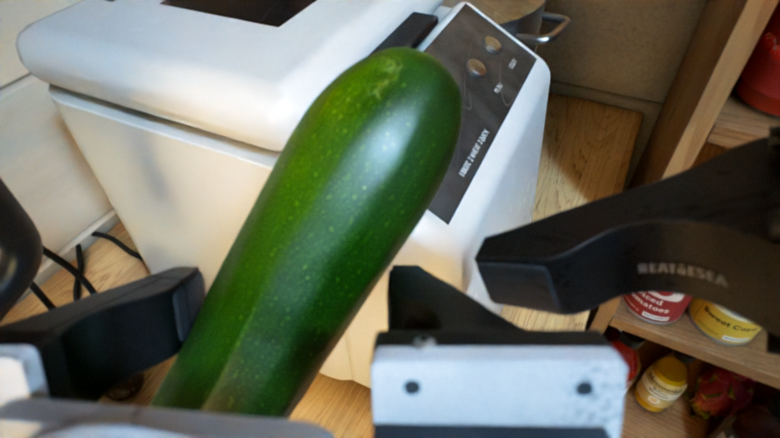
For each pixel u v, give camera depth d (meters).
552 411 0.085
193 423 0.071
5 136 0.475
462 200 0.291
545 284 0.124
